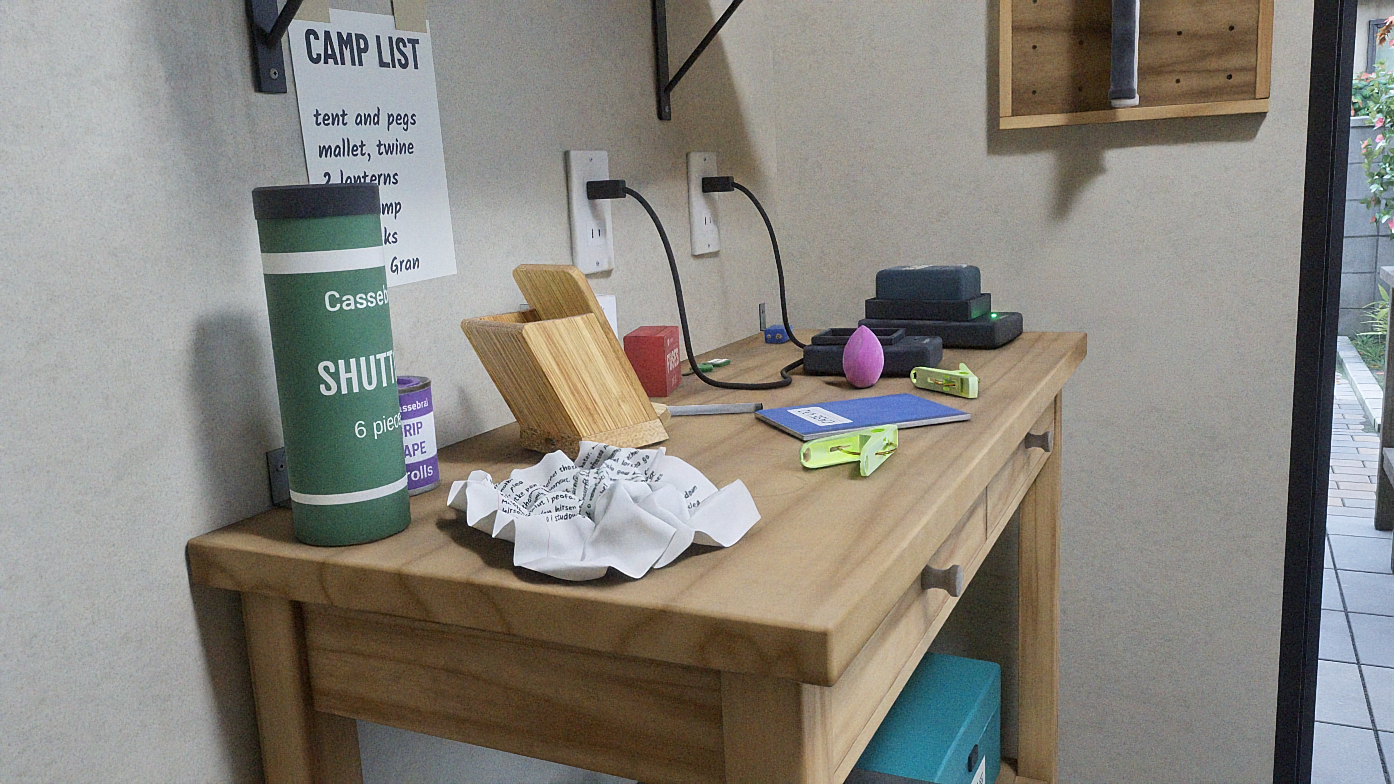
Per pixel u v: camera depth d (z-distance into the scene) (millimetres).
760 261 1483
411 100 843
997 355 1197
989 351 1227
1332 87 1221
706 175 1302
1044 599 1351
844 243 1501
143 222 641
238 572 656
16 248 574
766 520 651
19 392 578
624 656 583
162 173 651
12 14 568
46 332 591
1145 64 1276
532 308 849
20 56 572
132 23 630
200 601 686
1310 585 1409
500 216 953
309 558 627
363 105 797
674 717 577
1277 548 1335
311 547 643
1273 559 1339
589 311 800
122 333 631
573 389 791
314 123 755
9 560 577
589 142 1079
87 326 612
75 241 603
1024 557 1352
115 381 628
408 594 598
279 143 730
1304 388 1289
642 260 1185
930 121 1419
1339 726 2034
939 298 1268
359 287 624
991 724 1358
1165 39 1262
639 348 1046
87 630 618
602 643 547
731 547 606
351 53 784
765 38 1469
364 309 628
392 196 828
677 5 1237
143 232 641
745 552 596
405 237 842
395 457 655
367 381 633
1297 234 1263
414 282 855
